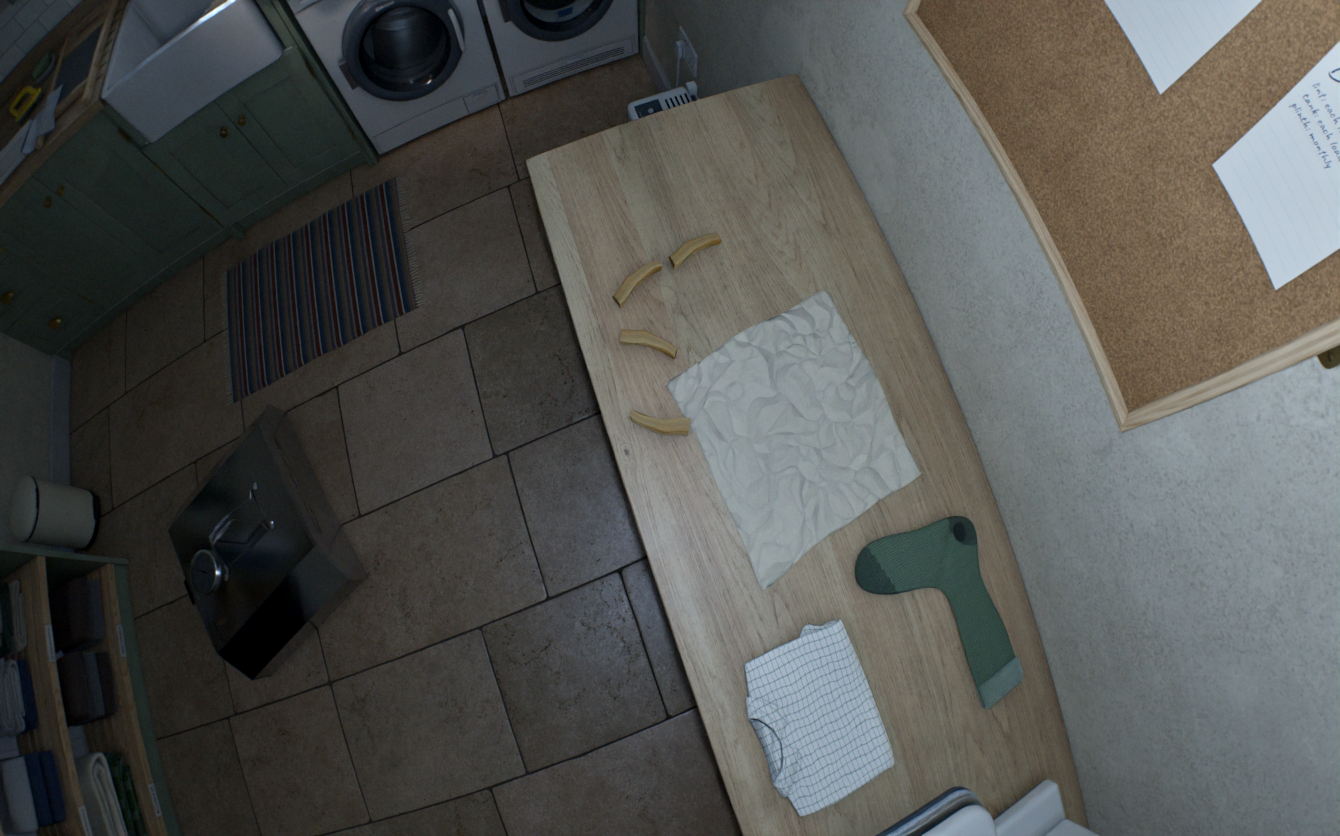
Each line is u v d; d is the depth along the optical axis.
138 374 1.808
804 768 0.761
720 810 1.528
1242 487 0.393
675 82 1.885
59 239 1.327
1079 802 0.744
